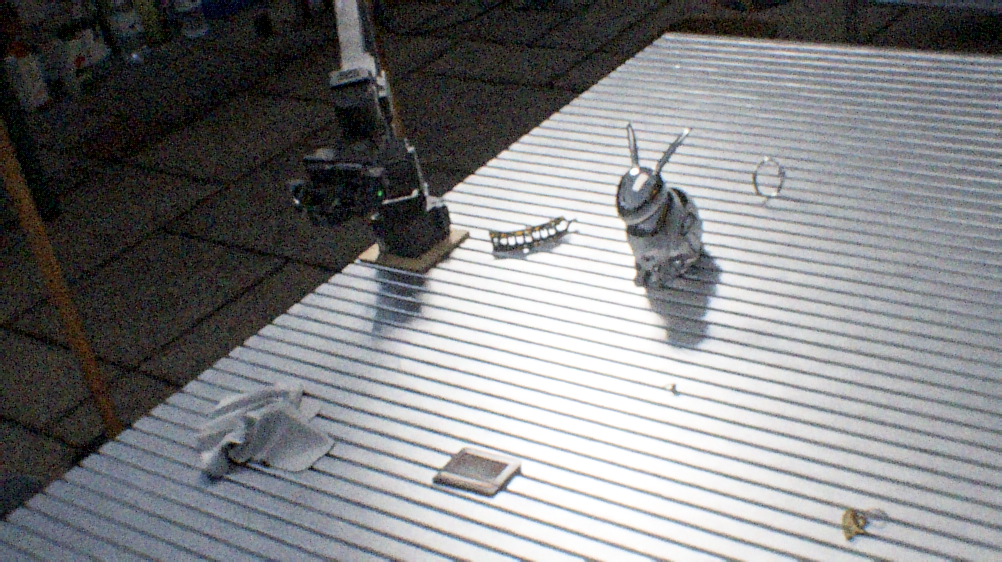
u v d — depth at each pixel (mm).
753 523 1856
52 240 4896
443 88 5345
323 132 5218
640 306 2340
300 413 2270
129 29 5237
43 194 4978
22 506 3240
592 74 5179
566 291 2425
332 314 2516
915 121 2692
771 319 2235
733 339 2208
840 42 4985
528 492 1993
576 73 5216
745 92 2946
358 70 2132
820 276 2318
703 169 2698
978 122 2640
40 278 4666
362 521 2012
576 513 1946
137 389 3960
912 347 2103
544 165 2855
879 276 2274
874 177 2547
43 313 4453
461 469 2054
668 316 2312
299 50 6003
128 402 3911
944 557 1741
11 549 2120
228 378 2404
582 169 2801
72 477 2248
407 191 2545
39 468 3724
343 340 2437
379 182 2065
